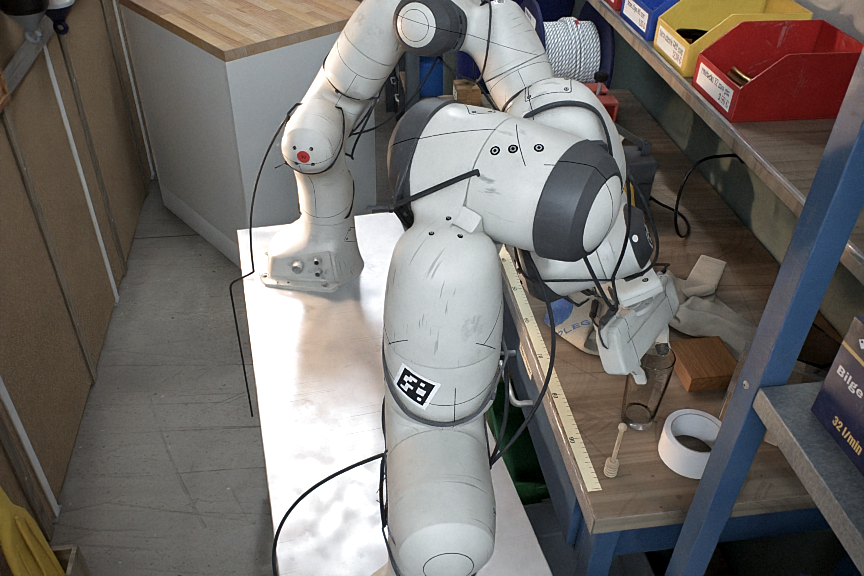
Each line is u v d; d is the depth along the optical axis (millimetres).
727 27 1427
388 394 726
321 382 1382
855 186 686
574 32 1973
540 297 1031
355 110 1449
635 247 983
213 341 2718
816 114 1337
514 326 1538
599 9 1835
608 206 620
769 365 818
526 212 621
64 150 2406
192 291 2941
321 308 1549
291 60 2624
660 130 2132
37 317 2091
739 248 1676
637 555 1798
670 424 1193
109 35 3015
